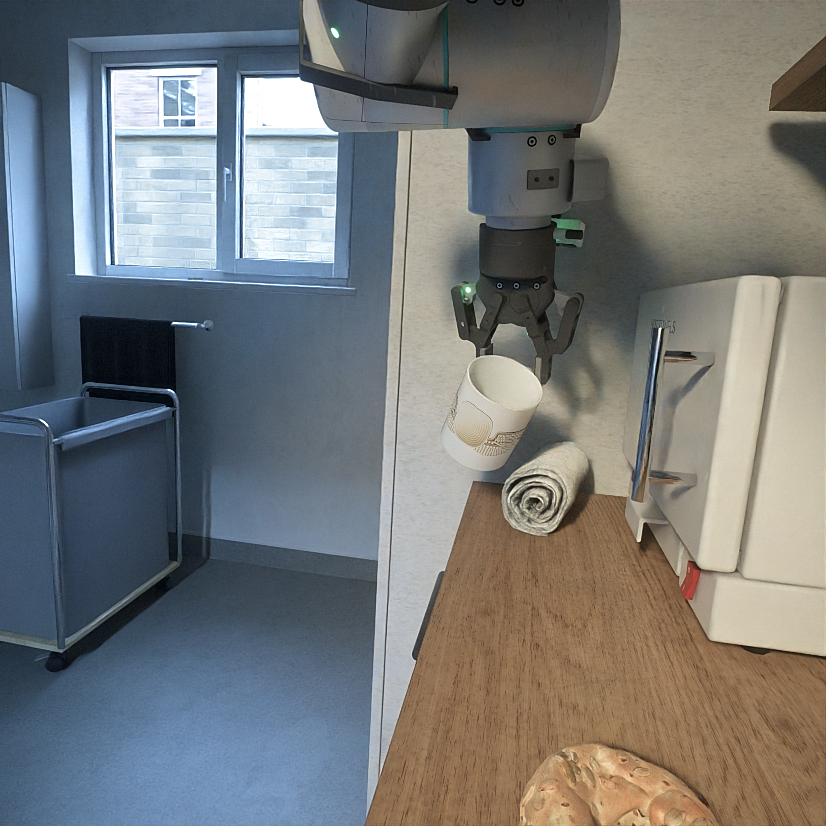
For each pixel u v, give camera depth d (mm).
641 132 733
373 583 2390
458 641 421
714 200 730
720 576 409
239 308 2327
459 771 302
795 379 376
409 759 309
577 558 575
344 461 2348
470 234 792
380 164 2136
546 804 250
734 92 707
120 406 2162
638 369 680
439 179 788
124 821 1248
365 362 2266
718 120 715
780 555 395
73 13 2261
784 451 385
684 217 739
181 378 2424
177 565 2237
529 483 631
